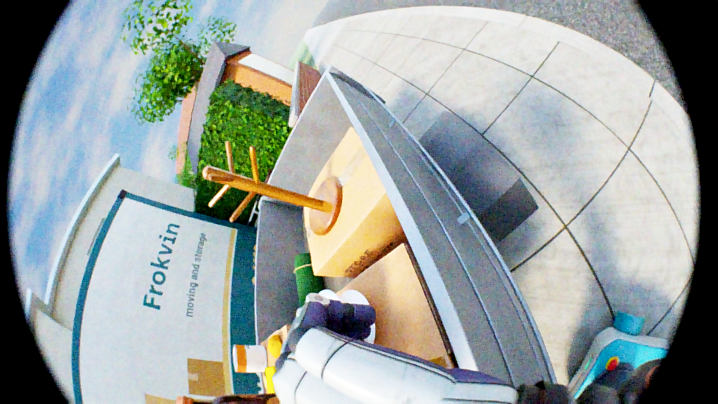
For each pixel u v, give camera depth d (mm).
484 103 898
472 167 501
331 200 501
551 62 551
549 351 391
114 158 3444
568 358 311
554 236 528
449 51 1167
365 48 2489
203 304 1474
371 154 356
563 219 508
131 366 609
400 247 268
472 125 948
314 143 1103
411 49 1562
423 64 1383
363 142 389
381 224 444
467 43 1031
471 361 134
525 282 581
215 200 425
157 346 917
